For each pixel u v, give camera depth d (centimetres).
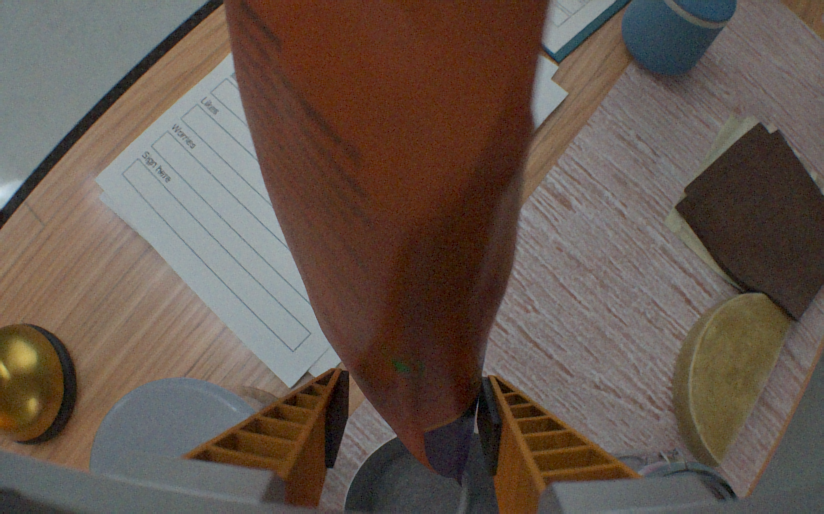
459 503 35.1
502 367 38.5
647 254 41.4
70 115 144.1
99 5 155.1
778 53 48.6
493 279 9.2
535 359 38.8
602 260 41.0
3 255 38.5
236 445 10.8
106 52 150.3
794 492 6.2
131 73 148.2
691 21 37.7
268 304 38.4
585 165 43.1
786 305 37.2
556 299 40.0
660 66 43.5
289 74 8.1
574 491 7.8
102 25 153.0
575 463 10.5
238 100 42.5
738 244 40.9
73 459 34.9
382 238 7.7
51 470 6.4
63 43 150.8
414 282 8.1
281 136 9.4
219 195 40.3
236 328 37.8
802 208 42.2
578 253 41.1
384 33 6.6
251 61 9.3
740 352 36.7
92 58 149.5
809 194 42.5
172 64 43.7
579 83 45.3
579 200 42.2
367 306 9.9
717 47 47.8
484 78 5.6
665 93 45.6
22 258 38.6
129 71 148.4
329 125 7.7
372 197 7.4
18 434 32.1
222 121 42.0
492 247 8.0
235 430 10.8
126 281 38.7
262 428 11.7
